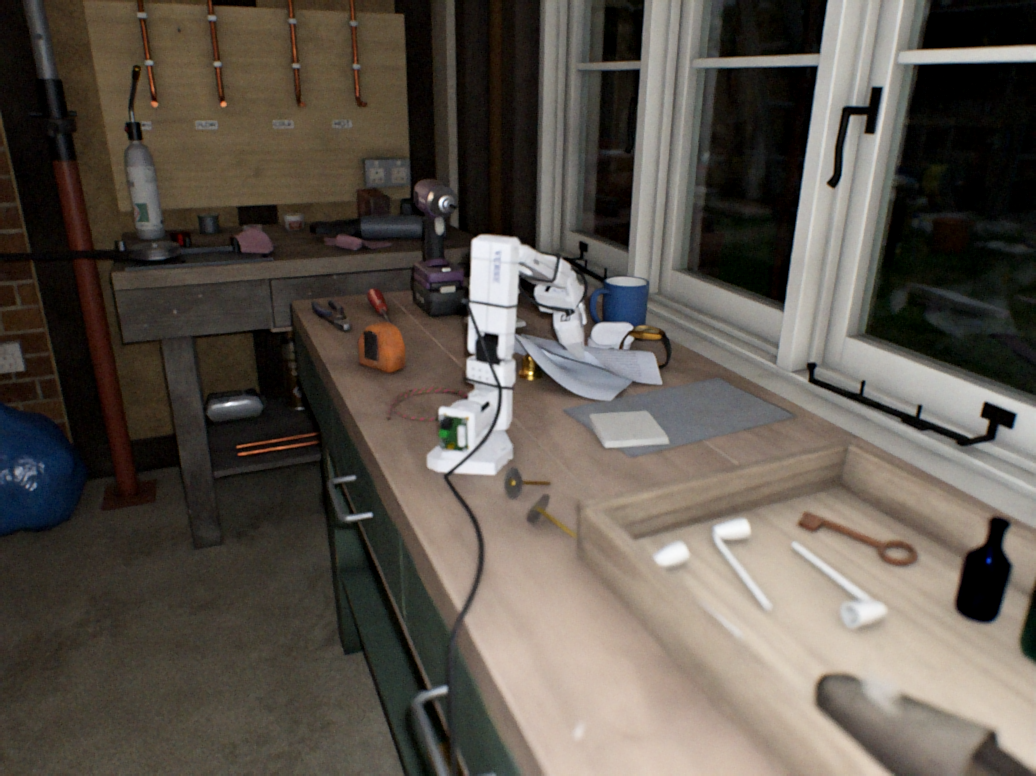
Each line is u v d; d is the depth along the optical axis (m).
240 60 2.262
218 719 1.585
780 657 0.604
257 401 2.412
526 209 2.079
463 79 2.284
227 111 2.294
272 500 2.413
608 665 0.605
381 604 1.575
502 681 0.588
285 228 2.377
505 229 2.133
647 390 1.151
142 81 2.186
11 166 2.154
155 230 2.182
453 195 1.429
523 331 1.417
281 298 1.985
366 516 1.016
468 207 2.407
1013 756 0.483
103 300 2.210
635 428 0.997
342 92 2.399
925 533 0.768
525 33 1.918
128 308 1.853
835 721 0.530
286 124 2.368
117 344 2.417
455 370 1.222
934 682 0.581
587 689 0.581
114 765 1.476
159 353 2.474
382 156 2.512
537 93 1.982
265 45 2.274
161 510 2.350
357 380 1.176
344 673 1.712
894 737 0.498
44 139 2.159
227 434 2.322
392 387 1.151
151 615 1.890
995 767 0.497
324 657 1.759
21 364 2.300
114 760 1.487
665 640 0.619
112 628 1.843
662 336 1.221
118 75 2.159
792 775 0.500
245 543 2.188
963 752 0.467
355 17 2.319
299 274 1.982
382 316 1.498
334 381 1.176
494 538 0.772
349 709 1.614
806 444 0.983
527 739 0.541
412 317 1.494
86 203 2.254
